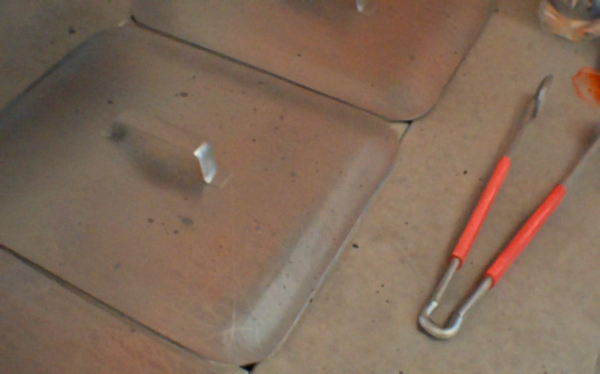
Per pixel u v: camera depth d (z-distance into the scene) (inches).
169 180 21.30
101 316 18.35
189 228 20.12
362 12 27.38
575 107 24.80
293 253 19.69
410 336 18.49
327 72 24.94
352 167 21.92
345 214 20.91
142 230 20.01
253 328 18.15
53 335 17.67
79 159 21.77
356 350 18.18
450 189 21.97
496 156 23.00
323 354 18.07
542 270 20.00
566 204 21.70
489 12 28.19
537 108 23.50
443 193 21.86
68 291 18.83
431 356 18.10
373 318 18.83
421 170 22.47
